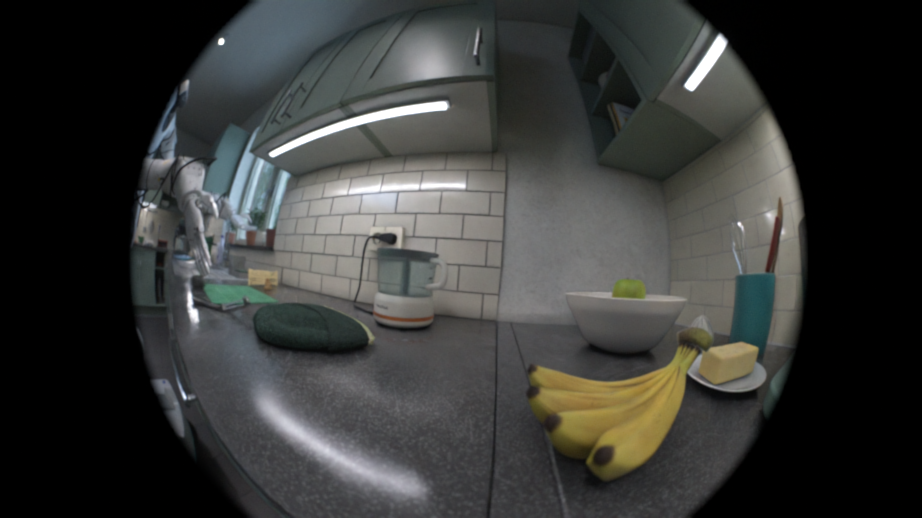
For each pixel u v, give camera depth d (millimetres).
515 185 639
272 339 186
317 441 81
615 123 491
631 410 88
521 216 629
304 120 416
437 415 151
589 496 51
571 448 76
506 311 612
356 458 80
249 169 1122
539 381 147
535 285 607
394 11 627
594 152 612
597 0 189
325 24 543
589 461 56
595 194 602
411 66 372
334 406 128
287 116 407
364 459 82
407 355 284
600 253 586
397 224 671
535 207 625
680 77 141
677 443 57
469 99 415
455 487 72
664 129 318
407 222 666
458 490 70
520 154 645
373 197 693
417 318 427
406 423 133
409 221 666
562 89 647
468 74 337
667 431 63
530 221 624
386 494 58
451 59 358
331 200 723
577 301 332
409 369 239
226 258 709
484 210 636
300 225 741
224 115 831
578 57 623
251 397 83
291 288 676
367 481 64
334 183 729
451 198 653
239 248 838
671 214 530
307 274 713
